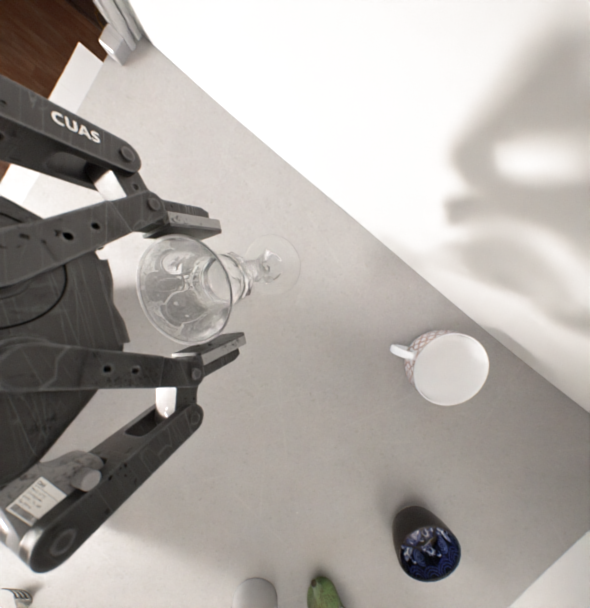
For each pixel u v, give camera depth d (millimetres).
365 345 365
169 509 396
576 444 404
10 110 74
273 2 145
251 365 363
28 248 66
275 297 348
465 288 291
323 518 410
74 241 77
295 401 374
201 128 310
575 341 240
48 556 69
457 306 358
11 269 63
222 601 427
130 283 337
